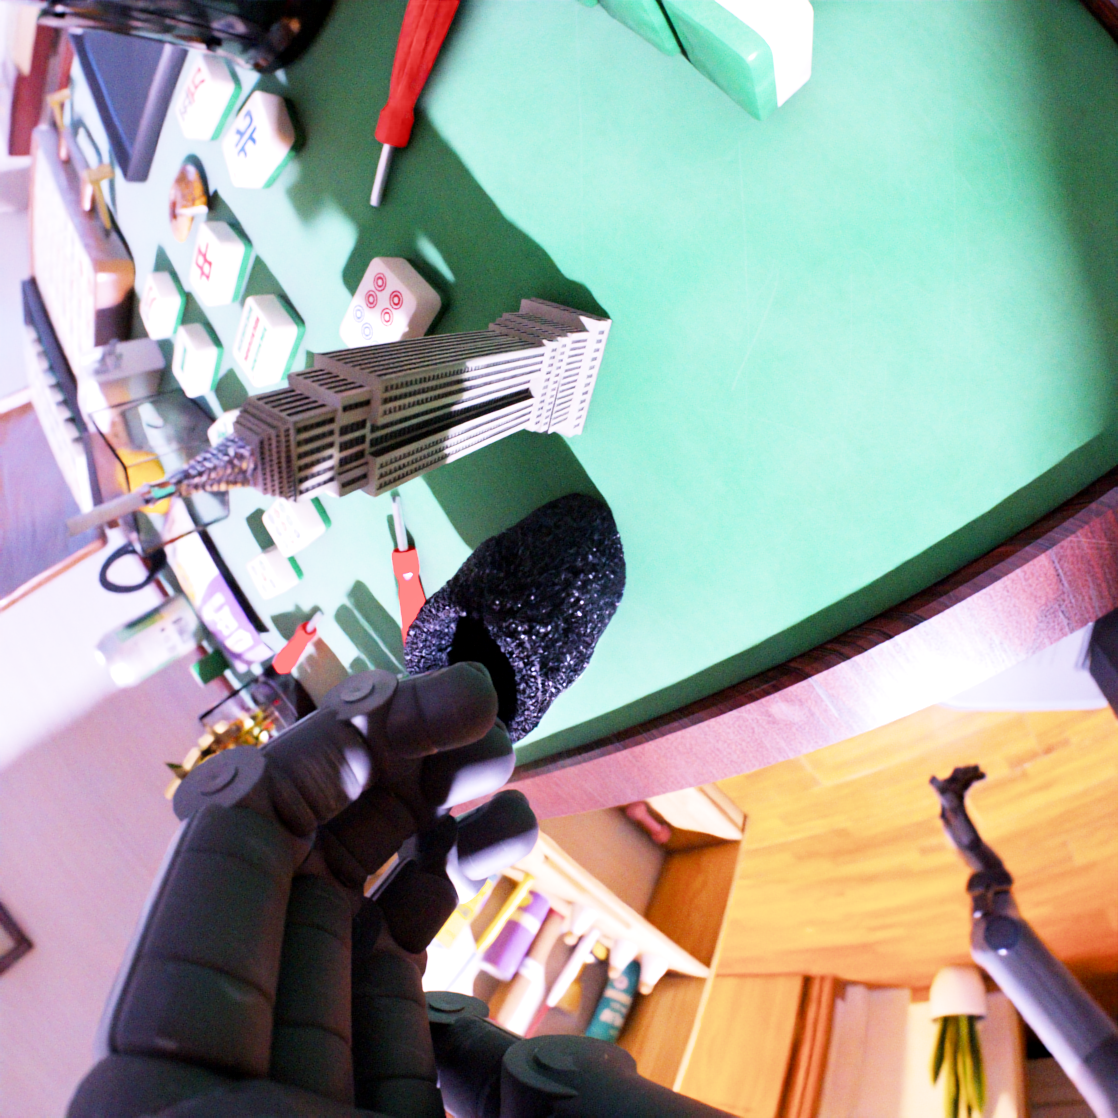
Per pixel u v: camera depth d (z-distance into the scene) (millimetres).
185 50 174
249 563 294
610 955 966
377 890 78
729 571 165
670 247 132
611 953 957
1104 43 51
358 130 158
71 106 264
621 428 163
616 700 214
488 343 117
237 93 172
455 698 75
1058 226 80
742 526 156
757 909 1408
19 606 631
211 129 182
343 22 139
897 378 117
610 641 201
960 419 112
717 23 72
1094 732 686
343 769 66
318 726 68
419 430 97
